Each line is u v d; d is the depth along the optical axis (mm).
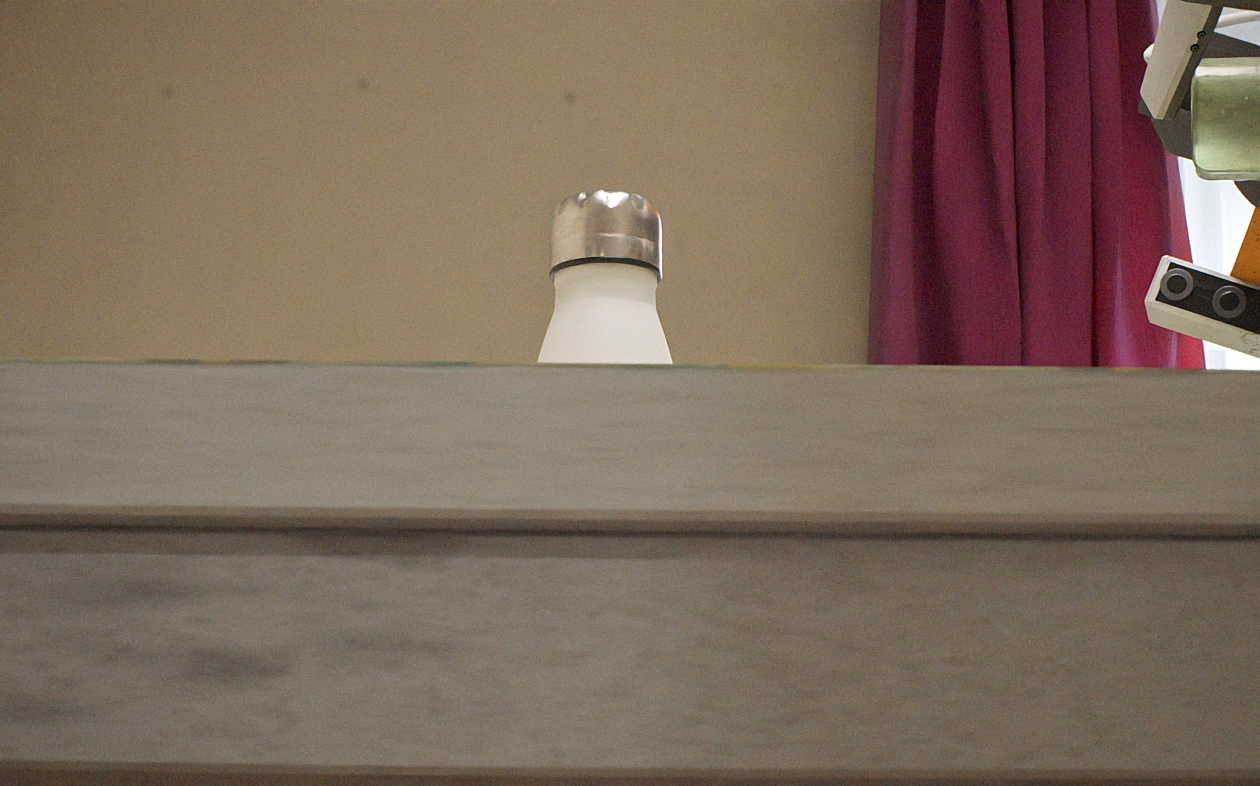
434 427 612
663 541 617
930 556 617
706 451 611
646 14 4648
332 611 613
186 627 612
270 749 606
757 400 614
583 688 610
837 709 610
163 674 610
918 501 610
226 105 4584
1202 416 615
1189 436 614
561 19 4640
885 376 616
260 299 4516
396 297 4526
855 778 608
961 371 617
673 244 4565
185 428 611
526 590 615
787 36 4650
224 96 4587
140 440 610
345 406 613
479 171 4578
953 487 610
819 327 4545
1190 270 1459
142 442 610
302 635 612
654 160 4594
